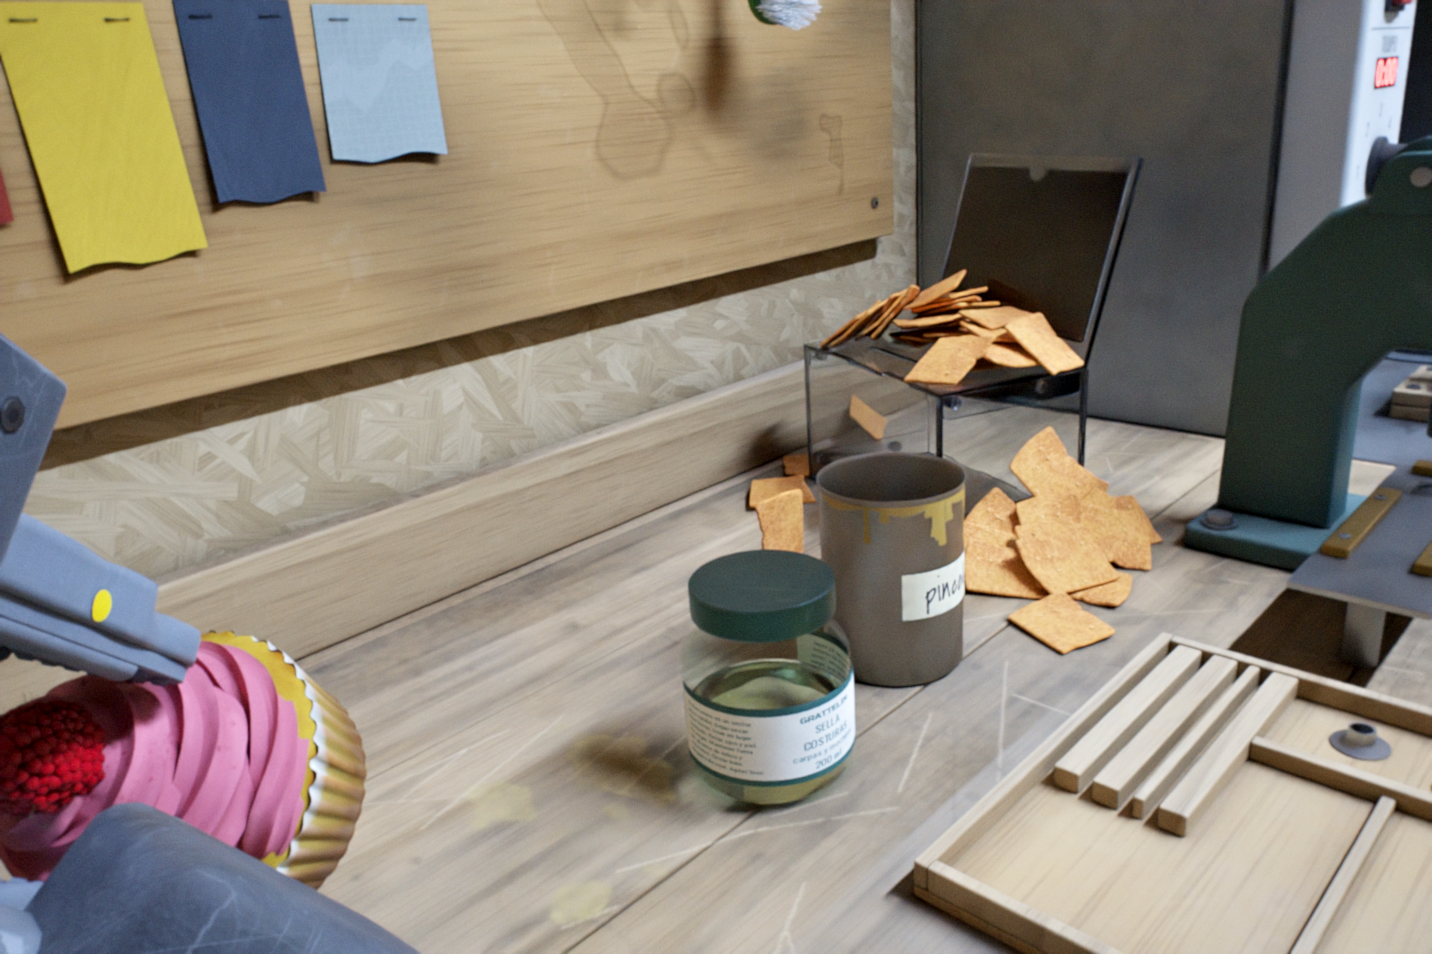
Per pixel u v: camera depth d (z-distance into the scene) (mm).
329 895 421
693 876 417
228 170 530
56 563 156
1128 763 439
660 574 685
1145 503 737
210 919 53
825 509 529
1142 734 457
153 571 561
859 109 876
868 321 791
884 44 885
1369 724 455
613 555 719
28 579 150
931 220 984
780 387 868
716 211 780
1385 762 444
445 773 493
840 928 385
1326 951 353
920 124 965
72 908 60
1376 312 585
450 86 611
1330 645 544
